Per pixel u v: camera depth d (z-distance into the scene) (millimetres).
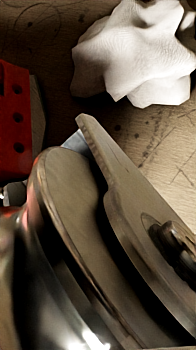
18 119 464
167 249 98
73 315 74
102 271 75
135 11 426
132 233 87
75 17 501
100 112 459
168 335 78
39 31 511
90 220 89
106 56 429
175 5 411
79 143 158
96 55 430
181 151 422
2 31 528
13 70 468
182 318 81
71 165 107
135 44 412
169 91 417
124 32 410
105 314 68
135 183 127
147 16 427
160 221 117
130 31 409
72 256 72
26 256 85
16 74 469
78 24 498
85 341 74
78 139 158
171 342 77
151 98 431
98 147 125
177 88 417
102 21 454
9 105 452
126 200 103
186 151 421
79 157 119
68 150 115
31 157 456
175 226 102
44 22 513
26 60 506
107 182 114
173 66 397
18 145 456
